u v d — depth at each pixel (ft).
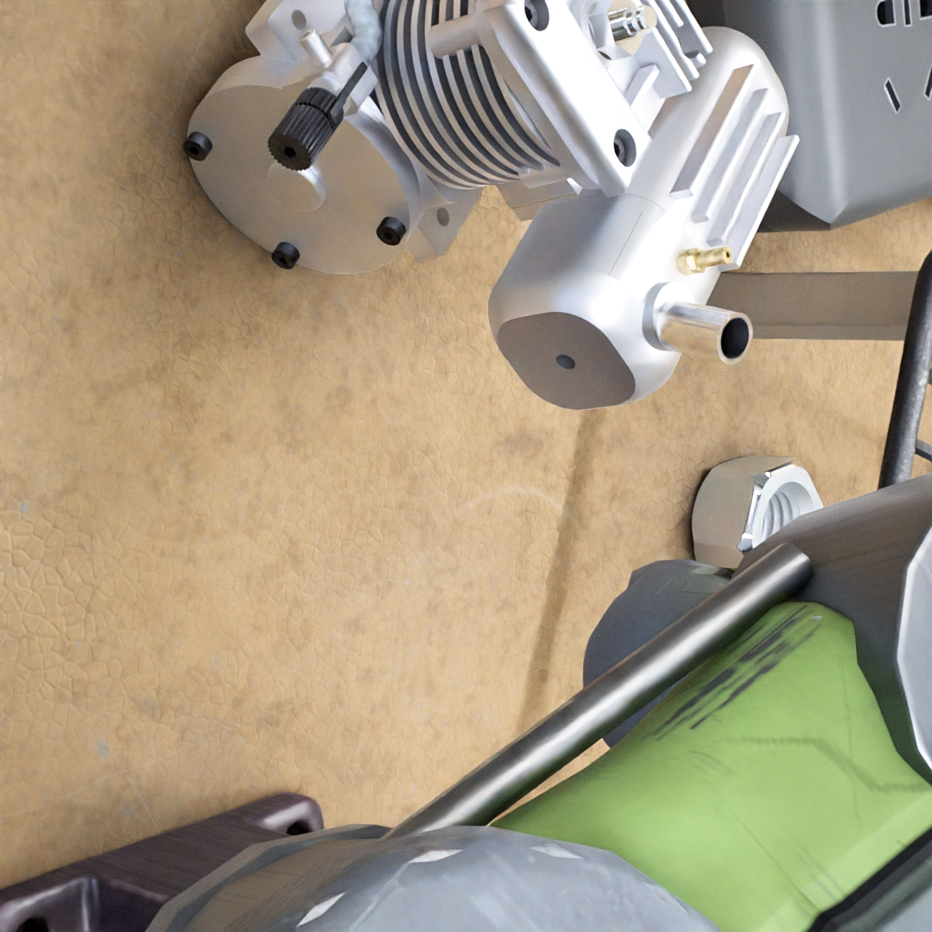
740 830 0.229
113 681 0.988
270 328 1.050
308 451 1.077
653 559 1.321
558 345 0.911
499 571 1.204
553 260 0.907
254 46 1.028
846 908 0.222
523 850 0.205
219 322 1.023
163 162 0.989
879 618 0.236
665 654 0.250
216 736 1.042
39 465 0.946
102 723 0.985
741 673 0.246
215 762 1.043
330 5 0.952
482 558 1.191
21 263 0.930
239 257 1.030
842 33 1.271
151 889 0.929
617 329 0.890
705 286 0.937
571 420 1.246
